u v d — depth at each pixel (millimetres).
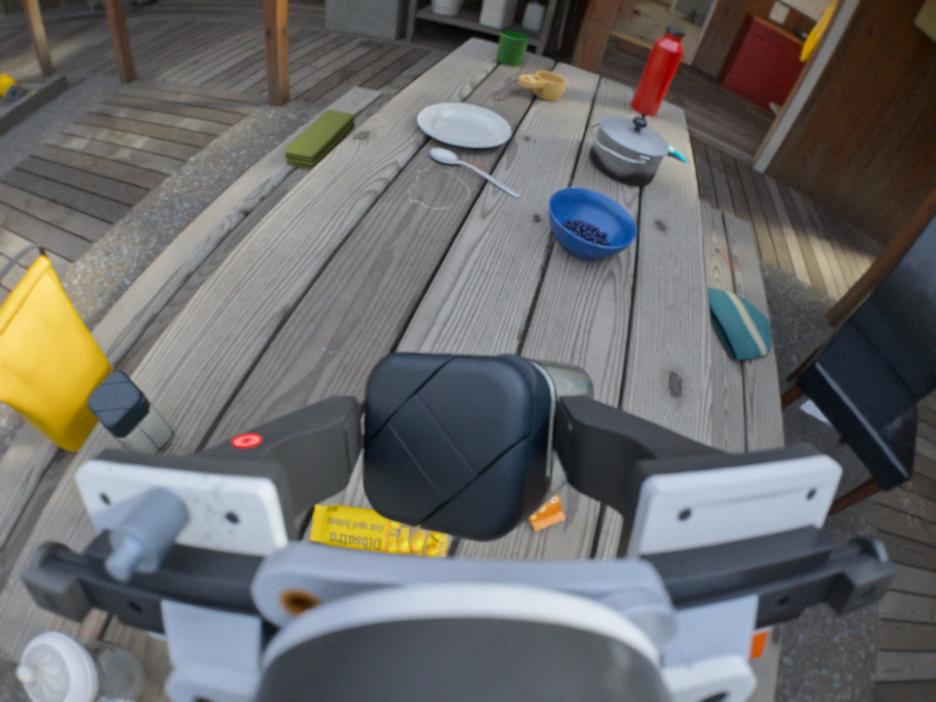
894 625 1088
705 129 3139
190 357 515
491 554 449
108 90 2284
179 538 70
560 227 681
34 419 541
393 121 901
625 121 891
